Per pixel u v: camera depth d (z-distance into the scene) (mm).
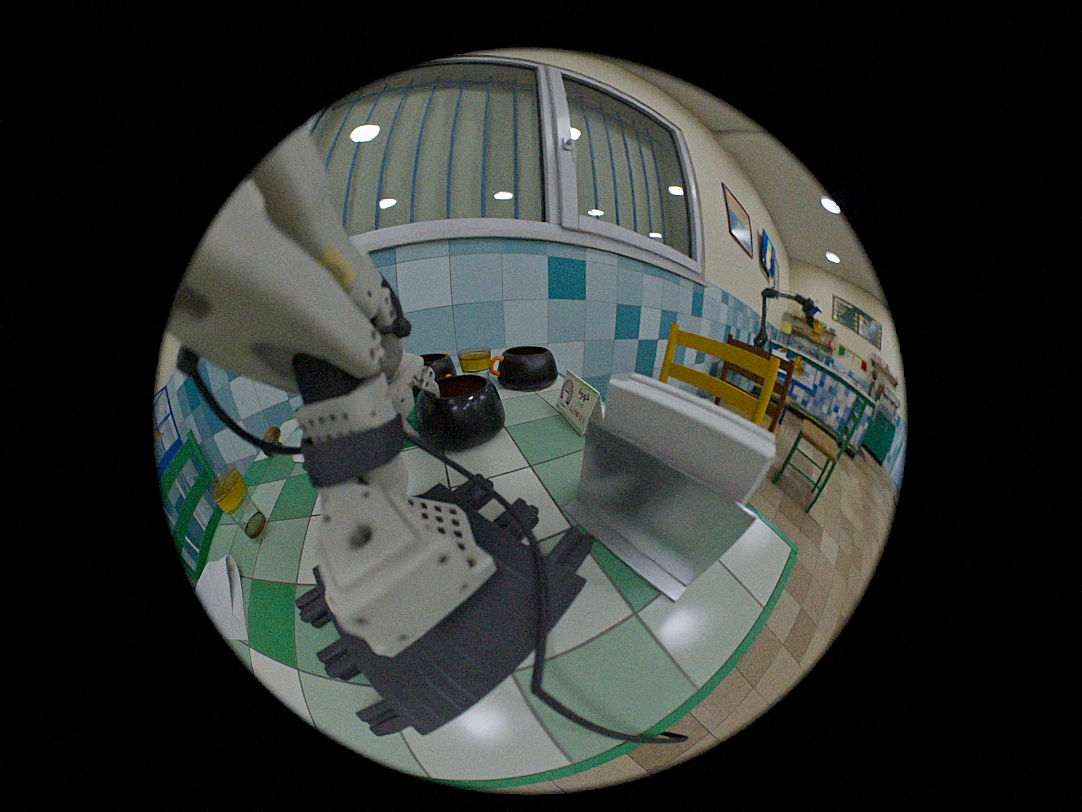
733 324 1226
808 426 750
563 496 198
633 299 790
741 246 897
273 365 54
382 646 53
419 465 236
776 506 787
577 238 581
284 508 148
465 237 476
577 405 295
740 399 449
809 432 693
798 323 2087
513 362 386
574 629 98
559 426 303
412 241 423
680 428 103
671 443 110
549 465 236
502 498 145
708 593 97
